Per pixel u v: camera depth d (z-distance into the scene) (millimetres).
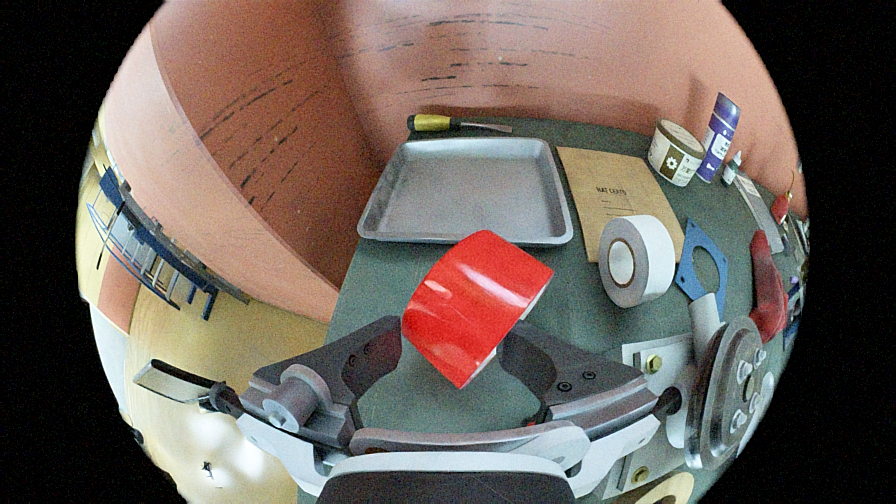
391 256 255
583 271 206
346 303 228
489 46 307
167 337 1044
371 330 107
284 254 336
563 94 352
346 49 328
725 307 119
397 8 256
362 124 488
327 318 841
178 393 466
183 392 488
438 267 122
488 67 344
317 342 995
